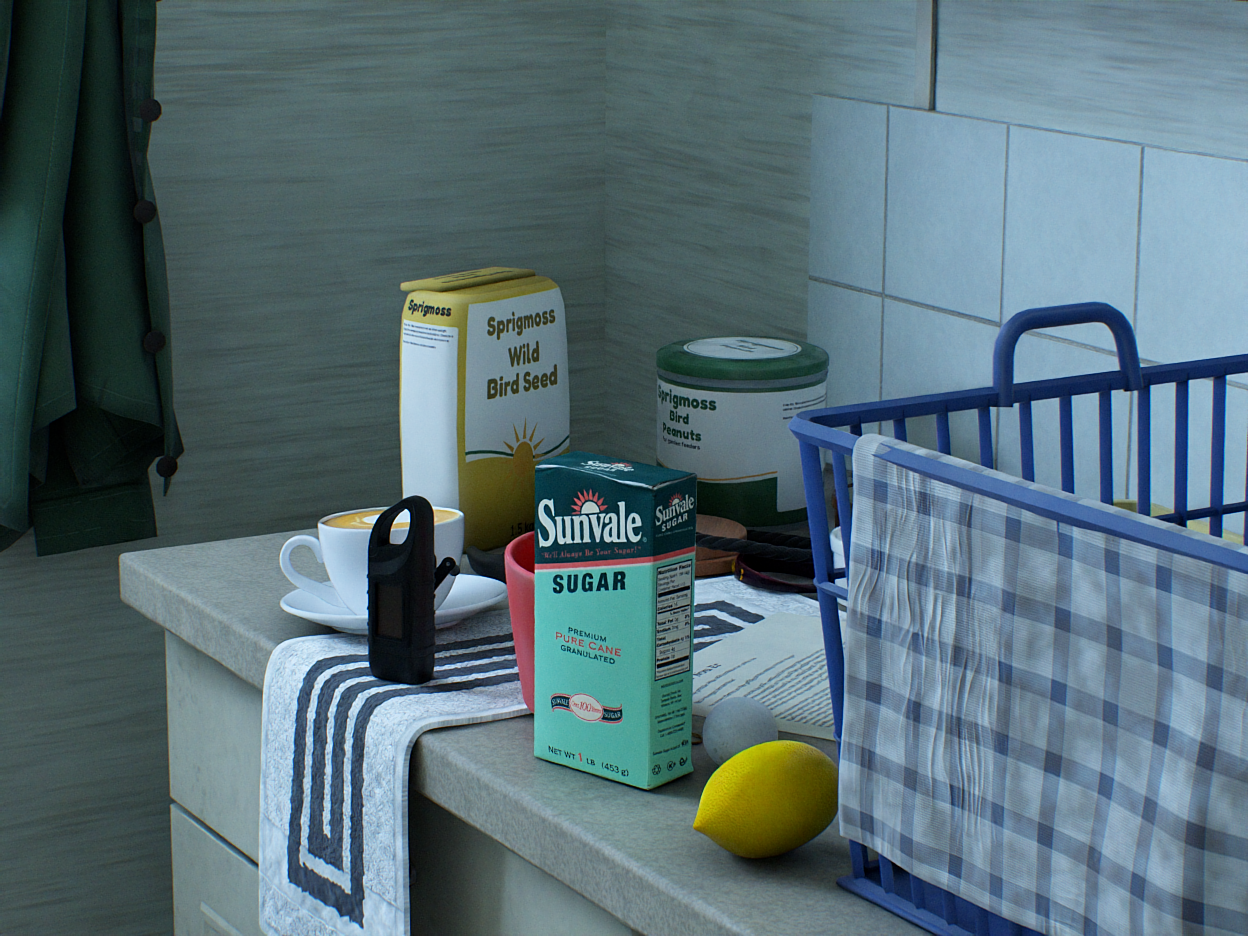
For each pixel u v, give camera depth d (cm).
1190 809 122.3
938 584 136.1
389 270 261.6
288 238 255.9
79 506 241.3
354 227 259.0
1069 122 212.3
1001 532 131.7
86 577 252.6
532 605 171.8
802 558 206.6
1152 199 204.1
